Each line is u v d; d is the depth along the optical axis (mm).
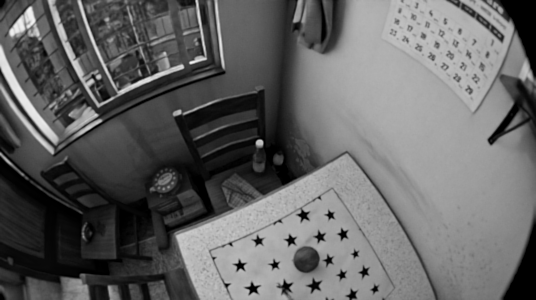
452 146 216
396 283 297
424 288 236
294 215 493
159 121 768
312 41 483
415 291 247
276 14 598
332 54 523
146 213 1166
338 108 624
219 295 346
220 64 749
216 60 722
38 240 270
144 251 991
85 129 540
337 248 417
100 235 651
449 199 235
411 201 390
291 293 347
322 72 619
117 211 799
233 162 1370
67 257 459
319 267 388
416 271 297
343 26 409
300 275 379
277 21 631
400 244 382
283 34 701
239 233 463
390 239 403
